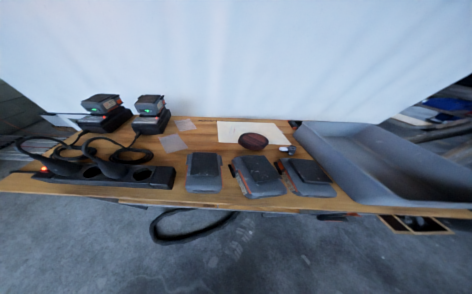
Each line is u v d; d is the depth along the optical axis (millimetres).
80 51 419
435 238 767
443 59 382
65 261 666
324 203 232
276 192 204
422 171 265
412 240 758
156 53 409
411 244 742
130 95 559
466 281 626
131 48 401
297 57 402
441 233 718
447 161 240
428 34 338
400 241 753
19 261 664
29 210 868
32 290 586
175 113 635
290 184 249
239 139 362
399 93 482
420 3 292
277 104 562
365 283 616
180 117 505
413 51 370
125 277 623
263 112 607
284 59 408
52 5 328
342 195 245
